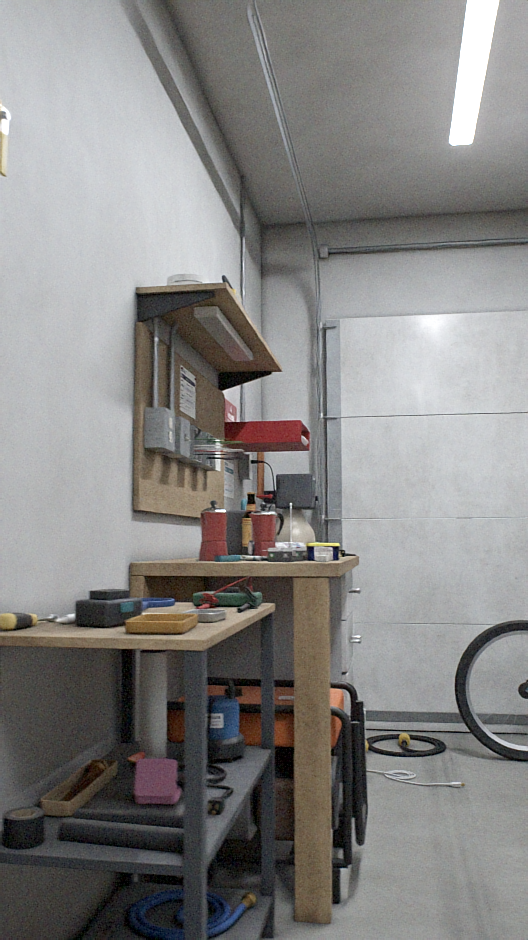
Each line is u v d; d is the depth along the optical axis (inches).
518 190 157.19
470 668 140.61
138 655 86.92
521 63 114.83
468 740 151.37
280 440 129.58
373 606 162.34
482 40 105.15
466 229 168.04
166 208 100.79
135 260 88.21
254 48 111.56
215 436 122.92
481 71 112.26
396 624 161.29
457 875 89.46
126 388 84.59
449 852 96.26
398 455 164.18
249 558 88.34
